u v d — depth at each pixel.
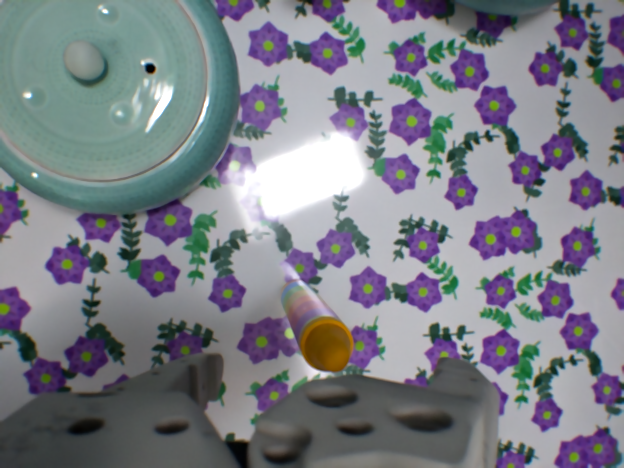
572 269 0.237
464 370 0.104
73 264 0.207
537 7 0.202
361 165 0.222
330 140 0.219
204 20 0.171
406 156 0.224
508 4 0.197
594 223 0.238
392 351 0.227
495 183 0.230
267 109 0.215
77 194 0.168
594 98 0.236
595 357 0.241
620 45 0.237
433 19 0.224
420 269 0.227
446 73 0.225
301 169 0.218
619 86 0.237
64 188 0.167
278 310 0.219
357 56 0.220
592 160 0.237
